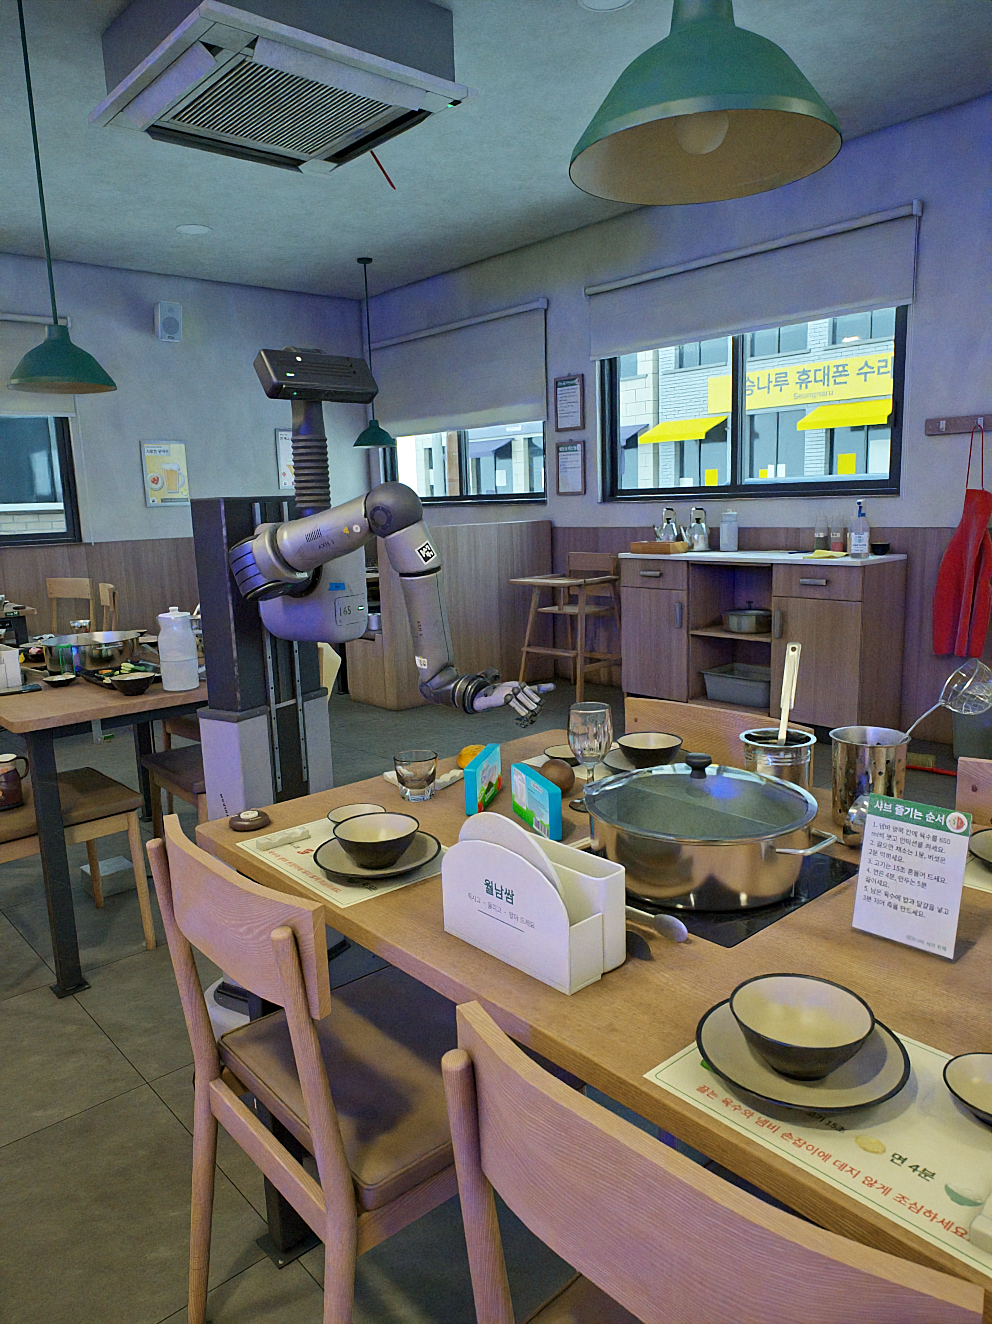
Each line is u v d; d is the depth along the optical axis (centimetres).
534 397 598.5
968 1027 82.4
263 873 124.3
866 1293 49.5
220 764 175.2
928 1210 61.8
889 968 92.9
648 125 112.0
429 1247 151.5
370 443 612.9
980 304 394.6
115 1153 176.2
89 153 410.5
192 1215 134.1
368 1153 109.5
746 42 93.3
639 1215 59.5
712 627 489.9
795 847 107.6
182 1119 185.3
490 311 620.5
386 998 142.9
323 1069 99.9
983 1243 58.4
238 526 169.0
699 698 490.2
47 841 227.9
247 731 173.4
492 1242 77.0
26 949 259.8
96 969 247.1
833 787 132.5
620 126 93.9
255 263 607.2
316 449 165.2
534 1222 68.1
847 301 435.6
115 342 610.9
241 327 667.3
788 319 459.2
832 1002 79.4
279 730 180.8
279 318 686.0
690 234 496.4
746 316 476.3
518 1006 88.3
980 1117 69.3
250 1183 167.2
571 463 583.6
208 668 174.4
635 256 525.3
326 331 712.9
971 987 88.9
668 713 183.4
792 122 106.7
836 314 439.6
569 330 570.4
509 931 95.4
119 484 622.6
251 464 684.0
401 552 141.3
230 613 169.0
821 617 424.0
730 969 93.8
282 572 150.1
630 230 525.4
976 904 106.2
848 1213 62.4
